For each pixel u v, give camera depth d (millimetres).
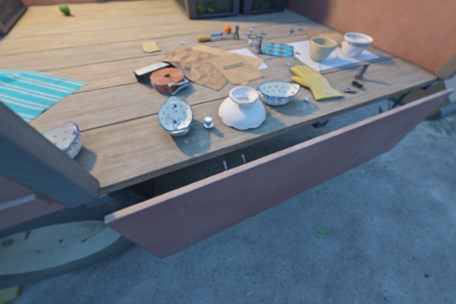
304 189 792
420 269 902
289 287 834
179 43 882
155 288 814
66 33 915
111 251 810
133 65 720
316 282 851
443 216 1084
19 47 786
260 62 776
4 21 889
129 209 359
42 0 1191
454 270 904
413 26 797
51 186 284
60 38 866
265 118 539
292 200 1113
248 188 516
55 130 419
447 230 1032
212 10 1144
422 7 755
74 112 524
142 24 1042
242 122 489
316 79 659
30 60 714
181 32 982
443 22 715
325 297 816
